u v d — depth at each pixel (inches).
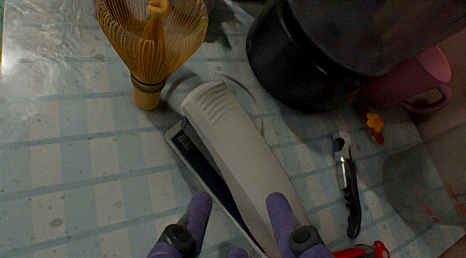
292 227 4.23
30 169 6.29
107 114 7.62
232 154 5.75
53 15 8.11
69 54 7.84
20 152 6.33
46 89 7.17
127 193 7.01
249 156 5.91
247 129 6.08
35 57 7.38
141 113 8.07
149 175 7.44
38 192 6.17
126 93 8.12
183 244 3.67
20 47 7.31
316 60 8.22
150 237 6.82
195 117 5.69
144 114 8.10
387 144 12.62
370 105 13.31
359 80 8.76
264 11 9.57
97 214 6.52
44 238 5.87
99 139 7.26
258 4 12.75
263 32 9.38
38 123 6.76
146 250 6.66
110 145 7.32
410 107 13.03
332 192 9.99
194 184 7.88
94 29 8.53
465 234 13.05
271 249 6.92
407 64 10.85
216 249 7.39
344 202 10.04
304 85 9.12
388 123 13.36
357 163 11.20
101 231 6.41
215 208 7.86
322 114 11.50
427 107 12.43
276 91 10.03
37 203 6.08
